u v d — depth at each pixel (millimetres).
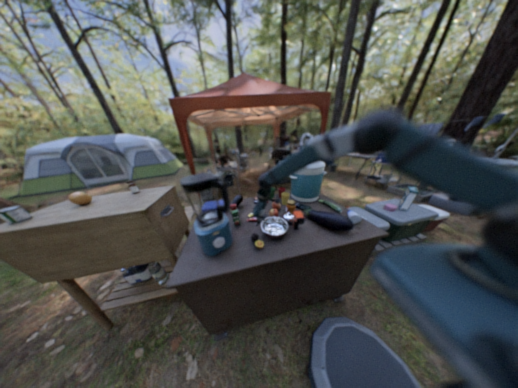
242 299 726
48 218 668
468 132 3382
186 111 1976
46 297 1328
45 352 954
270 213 865
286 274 696
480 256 281
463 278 254
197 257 647
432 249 317
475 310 210
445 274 263
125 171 5645
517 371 148
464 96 3329
